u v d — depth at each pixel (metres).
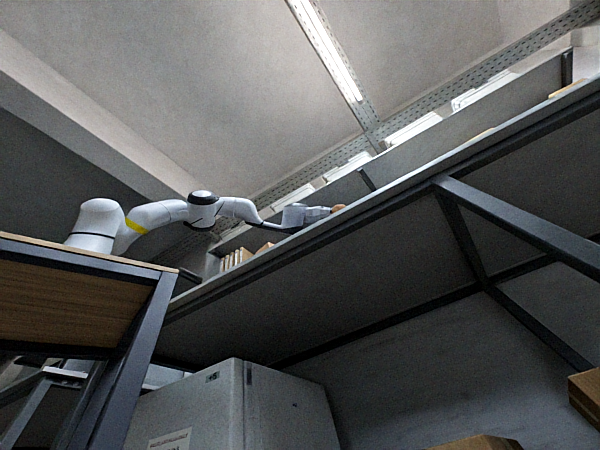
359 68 2.339
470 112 1.531
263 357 1.212
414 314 1.083
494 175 0.686
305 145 2.747
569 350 0.761
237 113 2.439
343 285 0.919
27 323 0.587
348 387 1.061
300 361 1.232
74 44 1.950
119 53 2.023
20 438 1.439
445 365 0.941
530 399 0.770
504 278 0.998
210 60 2.138
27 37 1.887
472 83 1.942
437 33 2.249
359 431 0.935
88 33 1.921
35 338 0.628
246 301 0.897
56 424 1.382
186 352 1.072
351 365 1.119
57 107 1.743
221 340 1.049
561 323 0.855
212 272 2.104
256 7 1.963
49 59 1.986
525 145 0.601
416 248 0.841
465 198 0.542
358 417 0.968
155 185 2.199
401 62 2.357
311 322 1.060
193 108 2.356
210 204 0.991
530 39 1.801
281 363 1.250
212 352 1.106
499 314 0.966
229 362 0.698
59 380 1.047
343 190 1.770
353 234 0.755
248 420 0.608
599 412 0.373
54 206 2.785
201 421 0.612
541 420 0.730
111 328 0.646
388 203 0.669
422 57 2.355
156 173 2.200
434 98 1.975
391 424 0.901
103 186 2.718
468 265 0.952
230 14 1.968
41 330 0.611
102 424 0.299
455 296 1.045
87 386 0.799
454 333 0.999
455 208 0.704
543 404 0.749
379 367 1.054
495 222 0.493
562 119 0.570
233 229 2.057
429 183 0.641
